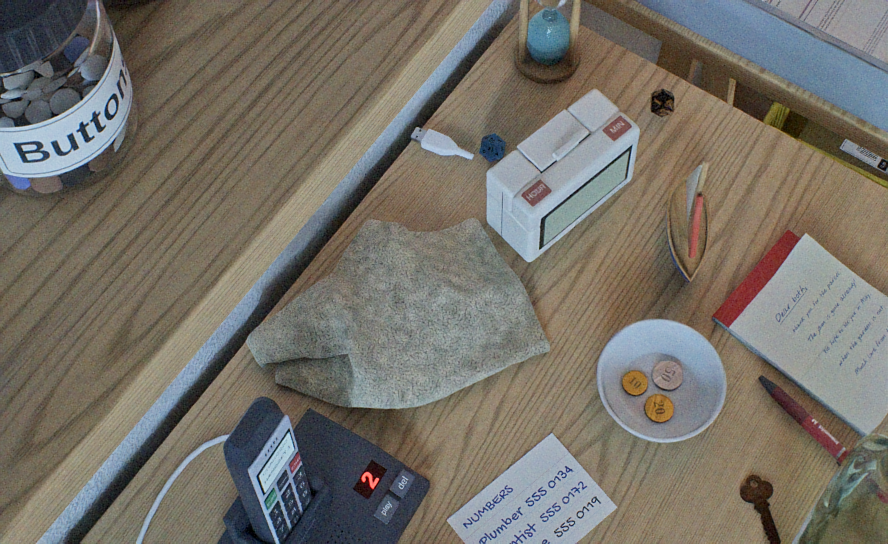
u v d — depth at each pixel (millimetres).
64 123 446
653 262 1046
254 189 481
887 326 1006
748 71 1173
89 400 438
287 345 987
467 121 1121
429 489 952
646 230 1062
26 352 448
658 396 979
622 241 1057
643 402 979
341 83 505
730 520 936
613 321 1020
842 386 981
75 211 477
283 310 1011
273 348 989
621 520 938
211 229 472
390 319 989
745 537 930
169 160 488
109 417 437
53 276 463
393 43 515
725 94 1681
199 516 945
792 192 1078
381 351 976
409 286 1002
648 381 988
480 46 1195
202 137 493
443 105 1130
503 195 1004
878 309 1014
